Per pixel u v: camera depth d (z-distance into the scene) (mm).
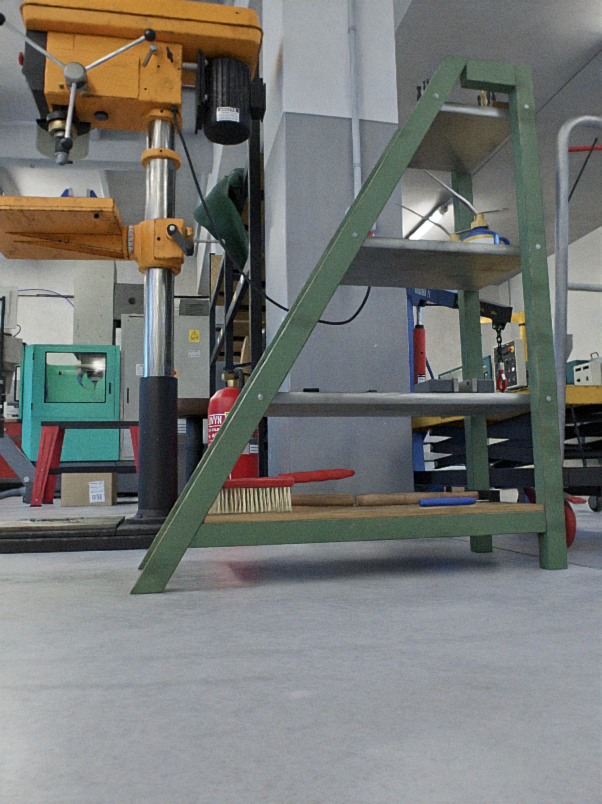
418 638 726
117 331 7950
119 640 741
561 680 564
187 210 7052
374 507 1242
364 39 2193
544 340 1246
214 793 375
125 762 418
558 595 950
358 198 1521
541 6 3565
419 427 2160
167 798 369
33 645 720
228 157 4666
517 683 560
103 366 6746
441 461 2195
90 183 6265
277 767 408
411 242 1252
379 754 425
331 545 1708
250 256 2525
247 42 2028
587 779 378
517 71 1312
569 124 1442
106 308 6776
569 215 6602
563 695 525
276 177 2225
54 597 1016
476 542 1476
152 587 1044
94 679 596
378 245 1237
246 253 2859
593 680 560
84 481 4405
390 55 2206
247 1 3114
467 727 466
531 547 1551
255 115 2149
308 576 1193
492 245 1288
